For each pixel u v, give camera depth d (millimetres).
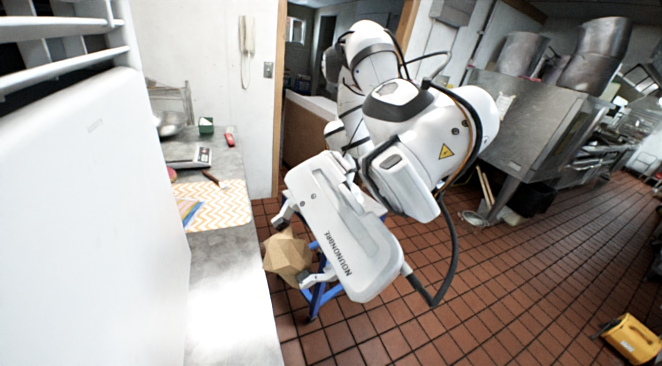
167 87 1296
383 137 320
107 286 179
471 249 2023
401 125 271
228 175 941
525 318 1480
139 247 253
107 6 205
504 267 1883
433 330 1338
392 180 201
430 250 1935
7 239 96
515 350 1281
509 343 1316
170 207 400
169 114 1234
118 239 207
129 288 216
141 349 220
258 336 455
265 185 2115
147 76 1307
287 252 254
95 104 186
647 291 1832
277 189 2196
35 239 113
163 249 337
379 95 298
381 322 1340
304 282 244
